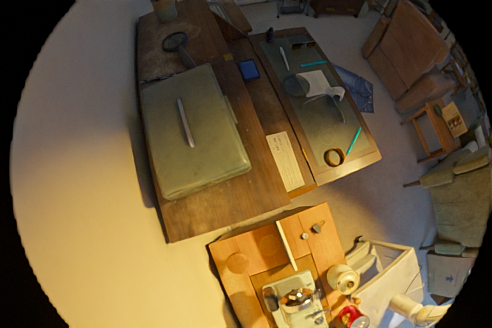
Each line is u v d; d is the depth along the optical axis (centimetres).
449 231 96.6
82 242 16.3
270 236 64.3
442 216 106.1
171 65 46.4
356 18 190.4
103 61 30.1
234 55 80.9
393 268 71.9
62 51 15.6
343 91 73.9
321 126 73.4
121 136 33.9
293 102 75.5
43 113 13.2
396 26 103.1
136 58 51.0
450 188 93.2
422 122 157.8
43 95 12.8
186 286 38.5
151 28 50.5
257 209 38.6
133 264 24.6
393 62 133.8
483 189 52.0
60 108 16.9
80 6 15.5
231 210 38.6
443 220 104.9
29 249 6.7
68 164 17.7
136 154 38.7
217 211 38.5
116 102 34.4
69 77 18.8
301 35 84.6
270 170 40.3
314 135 72.5
